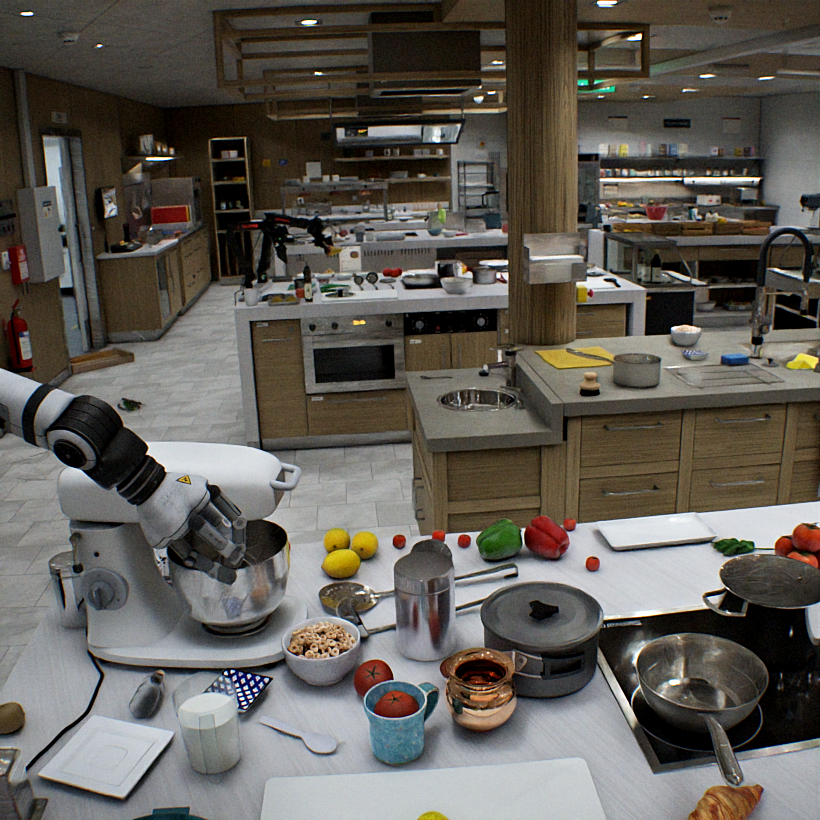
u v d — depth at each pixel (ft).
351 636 4.484
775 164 39.482
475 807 3.420
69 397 3.064
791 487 10.092
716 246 25.637
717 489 9.946
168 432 18.074
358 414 16.476
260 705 4.214
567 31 10.876
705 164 40.920
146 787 3.613
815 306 19.294
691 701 4.059
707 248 25.629
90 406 3.047
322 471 15.577
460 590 5.313
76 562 4.401
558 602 4.457
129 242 28.000
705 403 9.519
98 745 3.849
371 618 5.021
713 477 9.892
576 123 11.421
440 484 9.564
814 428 9.885
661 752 3.732
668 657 4.252
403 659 4.593
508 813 3.376
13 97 19.257
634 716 4.002
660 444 9.693
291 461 16.134
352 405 16.411
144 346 26.642
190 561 3.402
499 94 28.478
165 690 4.340
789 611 4.185
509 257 12.108
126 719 4.095
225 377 22.456
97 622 4.565
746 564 4.761
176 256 30.275
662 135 40.305
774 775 3.525
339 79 14.583
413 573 4.474
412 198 40.115
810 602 4.600
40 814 3.398
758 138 40.762
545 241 11.570
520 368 10.928
